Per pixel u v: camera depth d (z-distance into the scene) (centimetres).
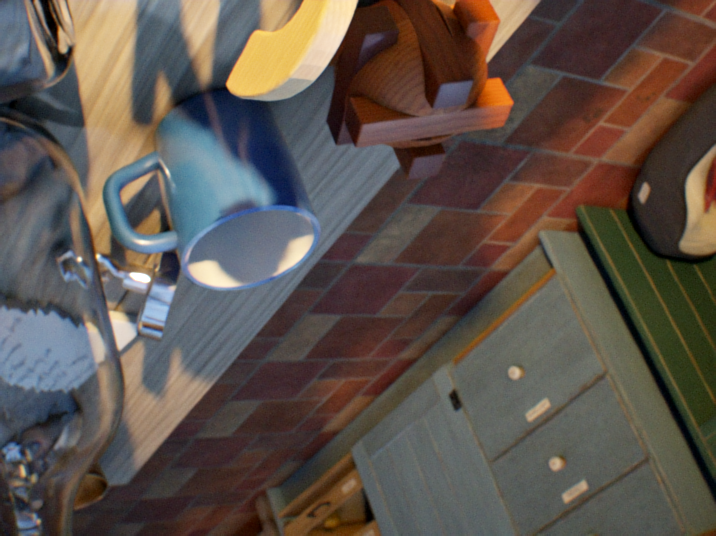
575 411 241.6
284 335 257.5
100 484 94.1
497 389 263.0
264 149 57.4
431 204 230.9
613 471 230.3
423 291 264.1
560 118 221.1
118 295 73.9
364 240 233.4
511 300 271.5
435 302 271.7
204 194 55.3
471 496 266.7
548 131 223.6
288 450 322.6
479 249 256.3
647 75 219.7
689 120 231.0
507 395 259.9
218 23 55.8
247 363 262.9
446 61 52.9
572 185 247.1
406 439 289.8
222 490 333.1
